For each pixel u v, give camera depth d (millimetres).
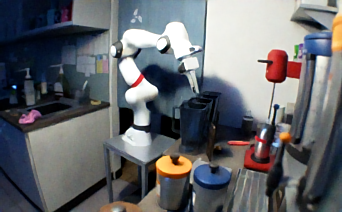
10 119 1254
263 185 700
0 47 3133
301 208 287
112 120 1946
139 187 1721
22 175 1402
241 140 1146
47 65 2314
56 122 1377
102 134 1875
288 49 1100
